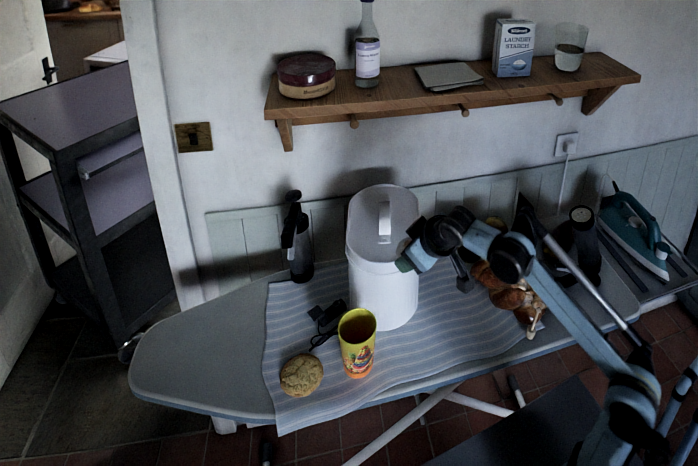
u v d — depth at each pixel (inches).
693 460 48.66
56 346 56.31
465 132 48.63
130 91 60.87
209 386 28.99
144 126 36.58
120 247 68.74
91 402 49.92
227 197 41.62
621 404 18.96
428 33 43.83
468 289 25.54
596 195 58.58
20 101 54.51
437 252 26.04
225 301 36.34
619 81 44.00
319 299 37.67
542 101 50.99
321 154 43.67
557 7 48.02
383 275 33.06
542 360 62.90
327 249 46.81
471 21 45.03
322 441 49.88
